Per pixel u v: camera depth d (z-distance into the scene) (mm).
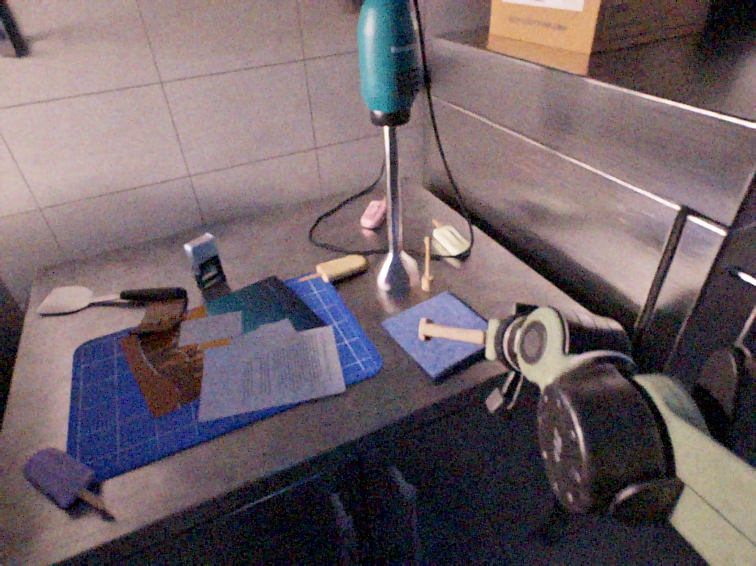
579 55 848
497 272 916
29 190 957
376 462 690
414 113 1228
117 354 790
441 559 981
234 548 653
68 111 916
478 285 887
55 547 544
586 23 831
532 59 845
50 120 911
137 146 998
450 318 800
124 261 1027
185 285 942
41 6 821
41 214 989
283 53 1022
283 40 1009
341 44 1063
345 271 915
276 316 843
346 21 1042
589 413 340
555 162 851
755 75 690
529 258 998
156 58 931
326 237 1058
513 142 938
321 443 633
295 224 1113
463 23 1157
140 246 1074
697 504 306
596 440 330
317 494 669
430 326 665
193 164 1064
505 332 521
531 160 906
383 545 837
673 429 326
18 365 787
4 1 799
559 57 845
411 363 739
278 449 630
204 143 1051
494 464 854
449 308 821
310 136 1144
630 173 717
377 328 808
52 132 923
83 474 590
